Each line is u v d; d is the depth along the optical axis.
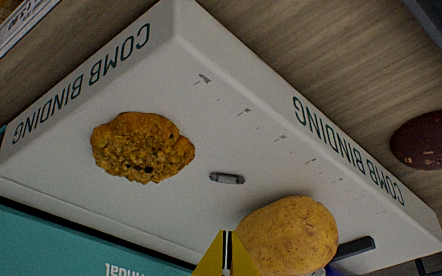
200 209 0.453
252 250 0.413
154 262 0.502
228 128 0.349
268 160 0.387
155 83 0.305
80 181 0.399
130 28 0.324
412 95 0.425
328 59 0.382
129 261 0.476
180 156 0.359
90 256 0.442
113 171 0.365
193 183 0.412
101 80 0.319
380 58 0.384
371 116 0.448
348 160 0.419
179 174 0.398
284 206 0.408
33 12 0.333
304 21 0.349
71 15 0.333
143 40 0.302
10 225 0.393
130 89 0.308
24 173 0.385
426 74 0.403
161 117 0.330
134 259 0.482
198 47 0.289
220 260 0.248
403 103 0.434
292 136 0.361
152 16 0.309
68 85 0.355
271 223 0.404
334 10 0.342
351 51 0.376
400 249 0.565
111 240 0.500
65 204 0.431
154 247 0.522
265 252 0.404
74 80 0.351
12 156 0.370
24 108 0.413
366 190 0.439
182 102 0.322
